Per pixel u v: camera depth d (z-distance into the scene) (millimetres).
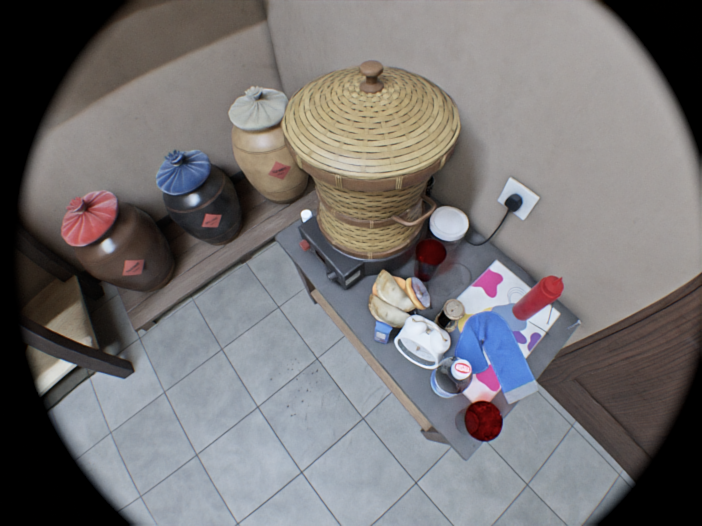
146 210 1398
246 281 1451
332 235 781
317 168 517
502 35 542
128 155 1172
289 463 1083
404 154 502
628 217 552
